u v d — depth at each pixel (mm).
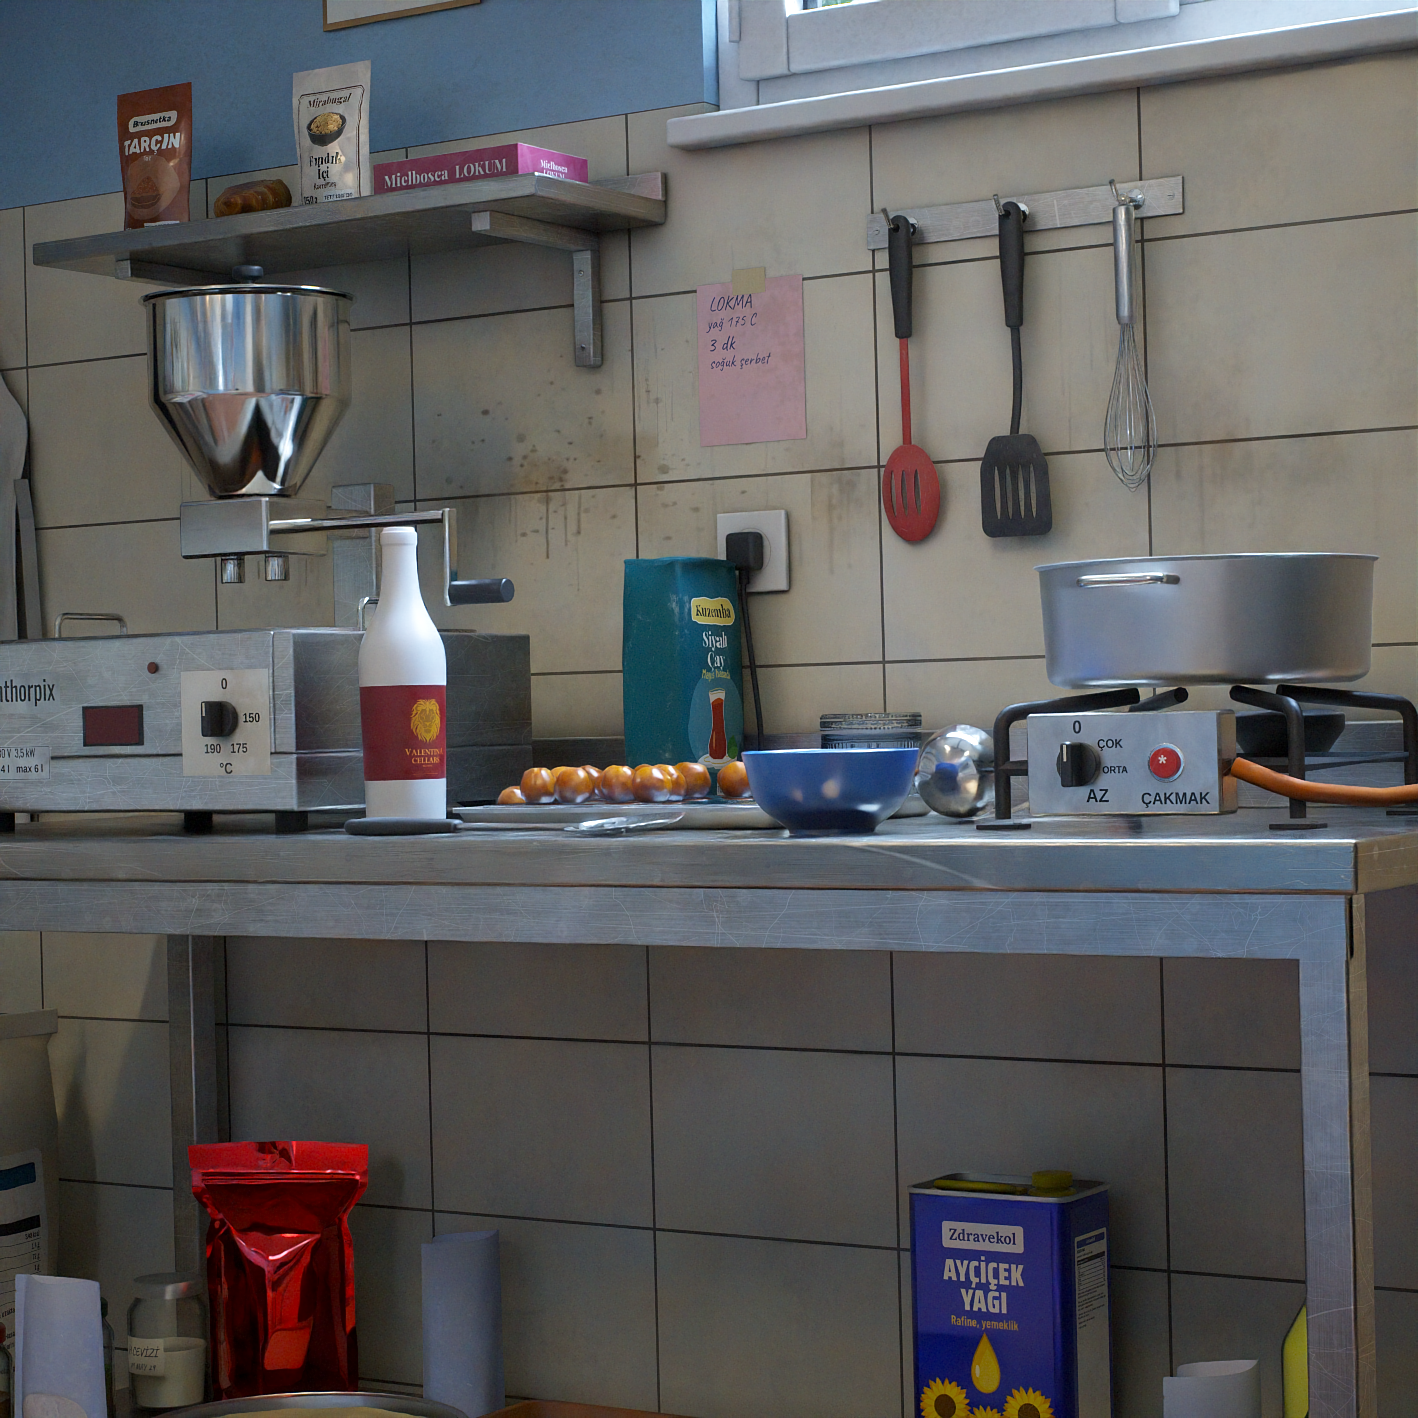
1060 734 2491
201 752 2954
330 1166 3391
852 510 3176
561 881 2581
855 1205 3183
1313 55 2871
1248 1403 2558
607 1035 3348
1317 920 2254
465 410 3443
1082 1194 2870
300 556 3192
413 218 3215
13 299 3818
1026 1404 2861
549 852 2588
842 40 3180
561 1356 3386
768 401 3228
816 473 3199
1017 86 3030
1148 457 2997
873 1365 3173
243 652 2925
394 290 3495
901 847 2406
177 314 3119
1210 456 2962
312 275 3560
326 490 3552
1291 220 2915
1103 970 3029
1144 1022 3006
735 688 3184
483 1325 3299
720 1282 3273
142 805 2997
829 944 2477
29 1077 3618
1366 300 2876
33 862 2910
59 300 3776
